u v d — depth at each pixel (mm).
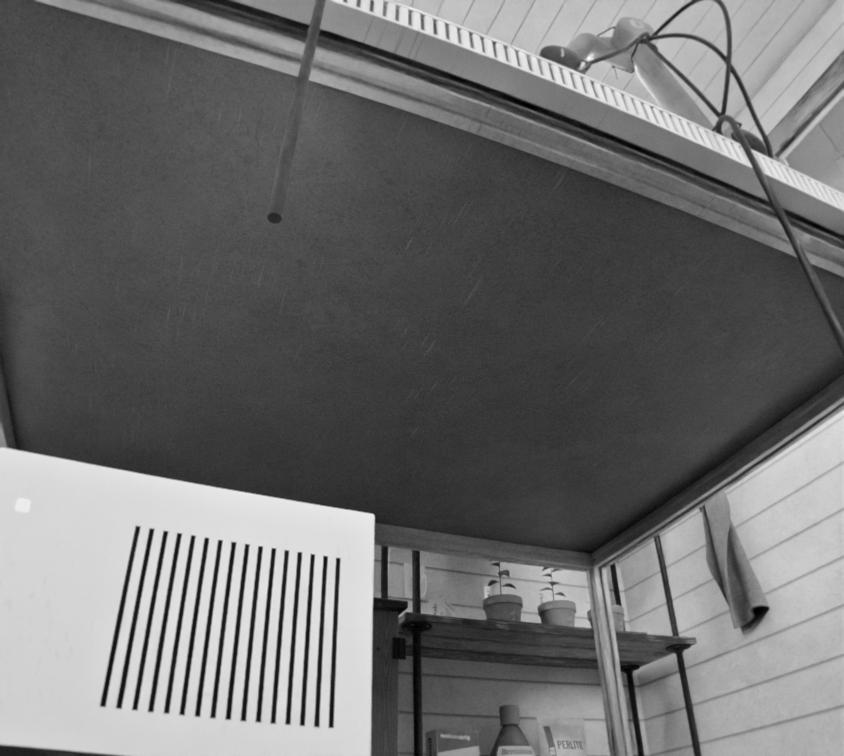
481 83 648
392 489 1358
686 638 2026
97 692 410
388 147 731
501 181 771
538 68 655
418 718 1617
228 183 761
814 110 2040
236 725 432
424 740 1901
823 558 1729
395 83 631
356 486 1345
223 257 853
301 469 1288
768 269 887
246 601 482
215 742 421
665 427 1198
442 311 945
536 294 922
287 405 1118
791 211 779
